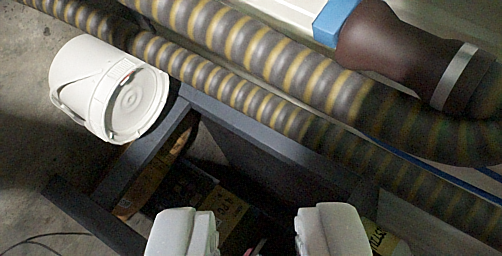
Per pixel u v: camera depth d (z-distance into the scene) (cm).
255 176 304.5
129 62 160.9
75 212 188.5
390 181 96.1
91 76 161.6
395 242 171.8
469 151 59.2
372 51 62.1
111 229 183.0
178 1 74.3
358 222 9.0
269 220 382.1
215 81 109.5
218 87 109.2
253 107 106.3
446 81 58.0
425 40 60.3
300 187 255.4
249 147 249.3
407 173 95.3
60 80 160.2
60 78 167.4
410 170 95.4
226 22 71.7
